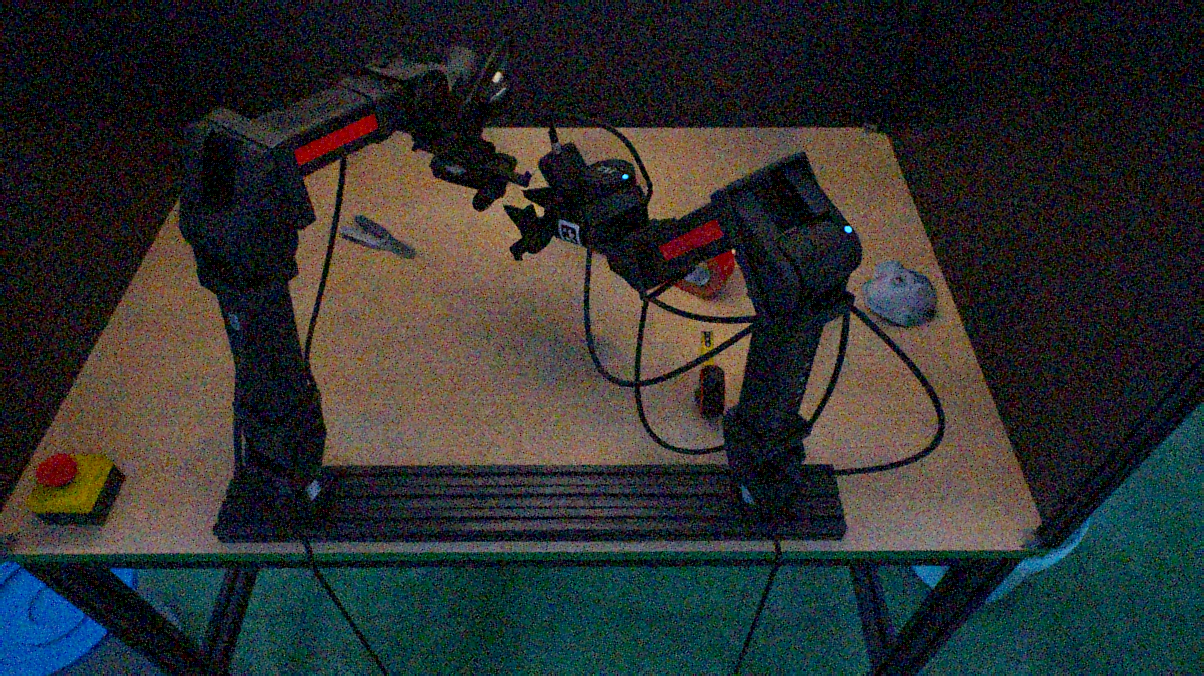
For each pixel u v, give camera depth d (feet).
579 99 4.741
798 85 4.677
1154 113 2.471
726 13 4.334
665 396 3.525
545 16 4.341
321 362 3.649
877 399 3.517
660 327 3.799
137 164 4.045
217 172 2.308
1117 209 2.652
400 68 2.686
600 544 3.052
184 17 4.334
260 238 2.204
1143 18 2.521
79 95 3.603
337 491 3.091
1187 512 5.988
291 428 2.674
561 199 3.182
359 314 3.849
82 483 3.024
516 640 5.336
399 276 4.024
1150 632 5.384
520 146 4.766
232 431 3.394
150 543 3.050
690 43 4.468
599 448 3.342
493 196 3.269
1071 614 5.465
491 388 3.552
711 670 5.209
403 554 3.043
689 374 3.608
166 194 4.310
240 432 2.208
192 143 2.175
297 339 2.580
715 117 4.843
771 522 2.924
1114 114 2.667
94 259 3.706
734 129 4.890
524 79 4.637
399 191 4.478
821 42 4.468
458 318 3.834
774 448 2.706
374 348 3.706
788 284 2.069
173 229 4.258
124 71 3.939
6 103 3.167
